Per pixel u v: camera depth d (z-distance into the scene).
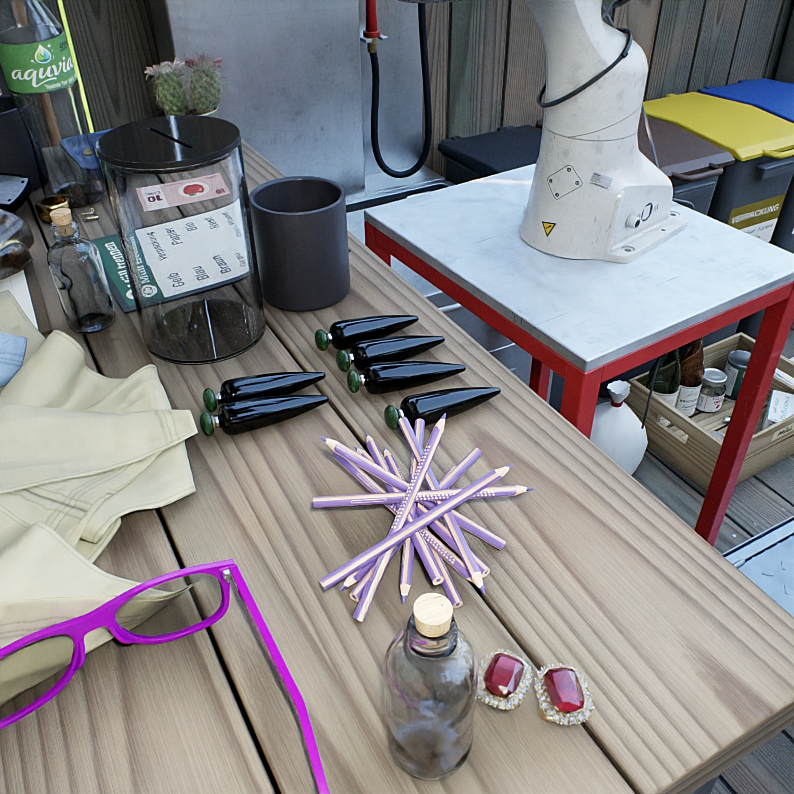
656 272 0.912
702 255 0.946
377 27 1.584
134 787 0.344
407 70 1.669
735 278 0.900
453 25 1.699
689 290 0.878
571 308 0.848
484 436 0.535
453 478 0.469
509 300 0.862
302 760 0.353
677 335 0.843
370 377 0.558
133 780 0.346
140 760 0.354
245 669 0.391
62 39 0.755
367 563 0.411
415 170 1.701
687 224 1.017
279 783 0.346
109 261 0.739
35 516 0.455
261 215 0.620
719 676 0.386
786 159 1.778
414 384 0.570
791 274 0.915
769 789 1.205
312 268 0.641
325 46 1.447
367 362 0.583
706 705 0.374
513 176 1.150
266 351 0.620
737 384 1.945
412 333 0.640
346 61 1.482
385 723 0.368
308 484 0.498
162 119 0.577
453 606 0.418
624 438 1.655
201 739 0.362
